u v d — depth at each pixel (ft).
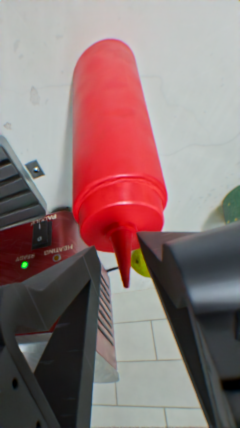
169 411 1.482
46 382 0.283
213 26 0.685
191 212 1.224
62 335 0.312
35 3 0.676
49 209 1.280
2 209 1.215
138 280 1.761
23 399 0.184
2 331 0.180
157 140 0.951
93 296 0.343
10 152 0.983
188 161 1.010
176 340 0.263
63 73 0.800
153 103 0.850
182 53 0.737
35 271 1.133
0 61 0.787
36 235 1.199
